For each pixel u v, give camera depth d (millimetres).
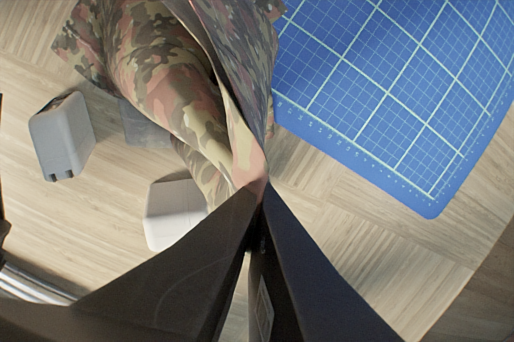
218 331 73
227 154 118
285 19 300
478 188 392
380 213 382
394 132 349
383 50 320
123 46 192
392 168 362
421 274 423
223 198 141
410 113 344
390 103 338
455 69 335
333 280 66
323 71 320
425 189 377
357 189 368
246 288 391
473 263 434
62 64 289
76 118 271
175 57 169
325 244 385
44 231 338
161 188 323
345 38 312
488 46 331
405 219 390
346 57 318
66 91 298
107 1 227
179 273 60
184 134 139
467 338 1781
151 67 168
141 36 184
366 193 371
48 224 336
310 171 354
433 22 316
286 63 313
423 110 345
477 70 338
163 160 331
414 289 430
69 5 273
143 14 193
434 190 379
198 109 137
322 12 302
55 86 295
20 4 264
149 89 161
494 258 1573
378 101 336
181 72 159
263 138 159
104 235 348
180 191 316
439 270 426
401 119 345
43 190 324
